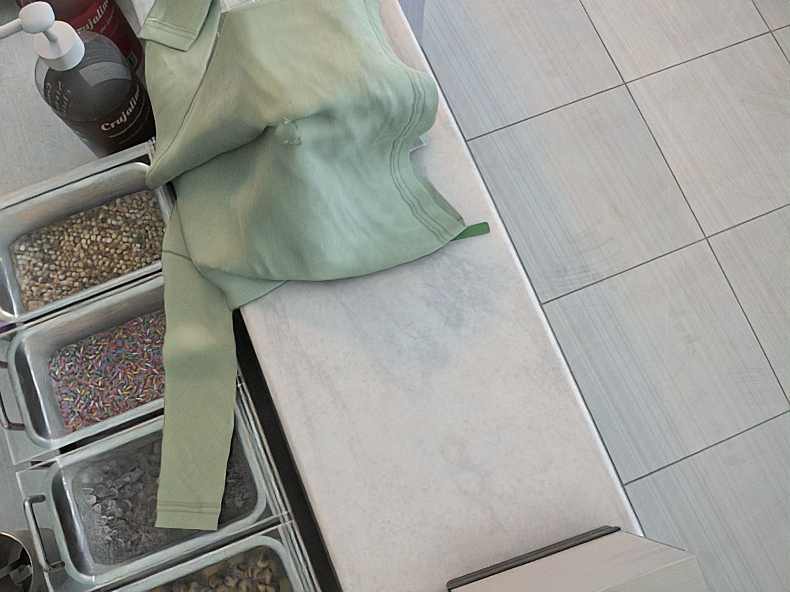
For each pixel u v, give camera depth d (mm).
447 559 495
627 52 1774
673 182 1694
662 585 349
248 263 517
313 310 535
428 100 477
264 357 527
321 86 450
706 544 1504
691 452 1549
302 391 521
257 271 520
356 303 536
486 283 540
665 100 1744
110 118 602
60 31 541
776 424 1564
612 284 1635
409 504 503
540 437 514
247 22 467
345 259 523
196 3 580
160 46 583
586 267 1644
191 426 559
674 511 1520
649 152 1711
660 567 351
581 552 443
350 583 491
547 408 519
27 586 607
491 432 515
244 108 468
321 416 517
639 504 1524
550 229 1665
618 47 1777
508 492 505
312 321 533
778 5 1812
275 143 459
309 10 472
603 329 1611
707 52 1776
